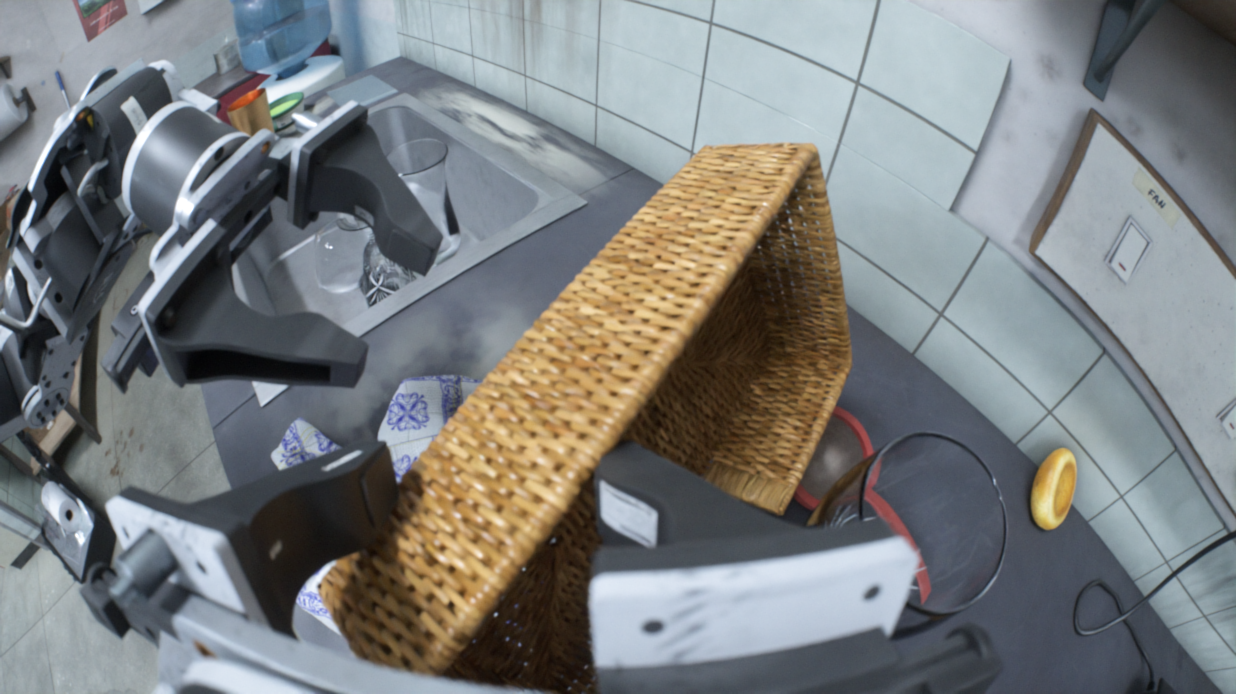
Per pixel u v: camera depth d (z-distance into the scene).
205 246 0.114
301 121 0.161
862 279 0.435
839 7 0.292
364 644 0.095
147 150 0.108
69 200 0.110
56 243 0.102
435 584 0.105
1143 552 0.234
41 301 0.104
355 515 0.105
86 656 0.509
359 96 0.740
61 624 0.518
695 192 0.188
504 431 0.133
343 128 0.170
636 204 0.539
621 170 0.581
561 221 0.515
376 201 0.182
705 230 0.165
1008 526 0.319
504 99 0.698
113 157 0.108
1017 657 0.240
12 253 0.083
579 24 0.499
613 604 0.052
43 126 0.748
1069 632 0.239
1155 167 0.149
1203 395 0.139
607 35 0.482
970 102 0.260
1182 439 0.187
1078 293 0.234
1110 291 0.207
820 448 0.356
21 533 0.526
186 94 0.136
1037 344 0.311
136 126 0.112
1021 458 0.361
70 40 0.645
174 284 0.103
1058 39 0.170
